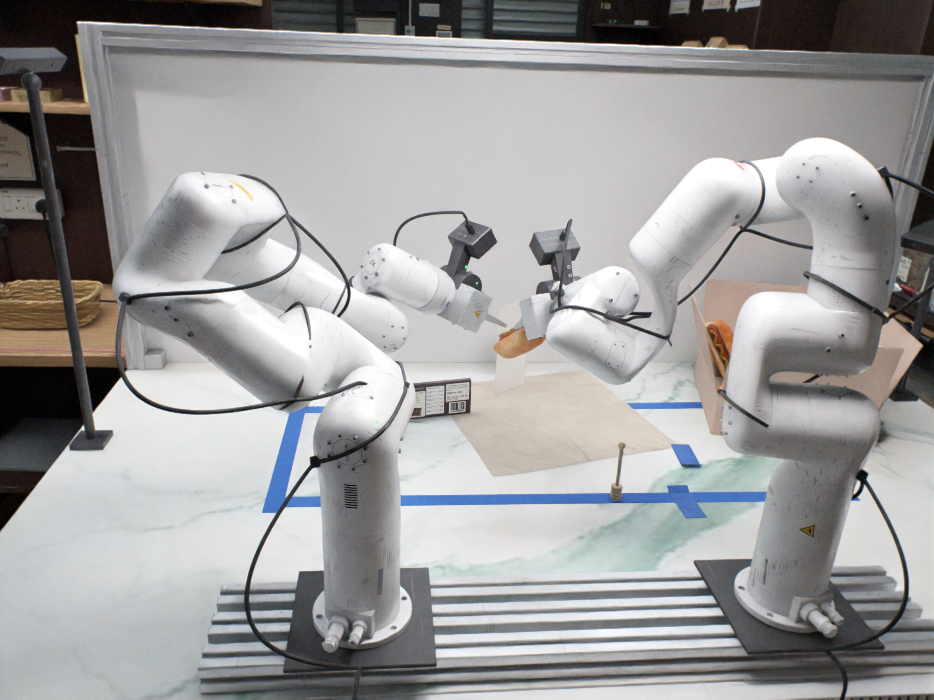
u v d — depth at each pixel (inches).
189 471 53.75
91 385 98.28
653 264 38.45
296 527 48.10
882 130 68.87
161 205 33.18
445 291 47.29
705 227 37.25
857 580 42.85
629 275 42.37
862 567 43.96
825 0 131.77
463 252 48.34
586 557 46.37
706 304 71.44
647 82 65.38
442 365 72.95
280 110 63.52
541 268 70.87
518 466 55.97
